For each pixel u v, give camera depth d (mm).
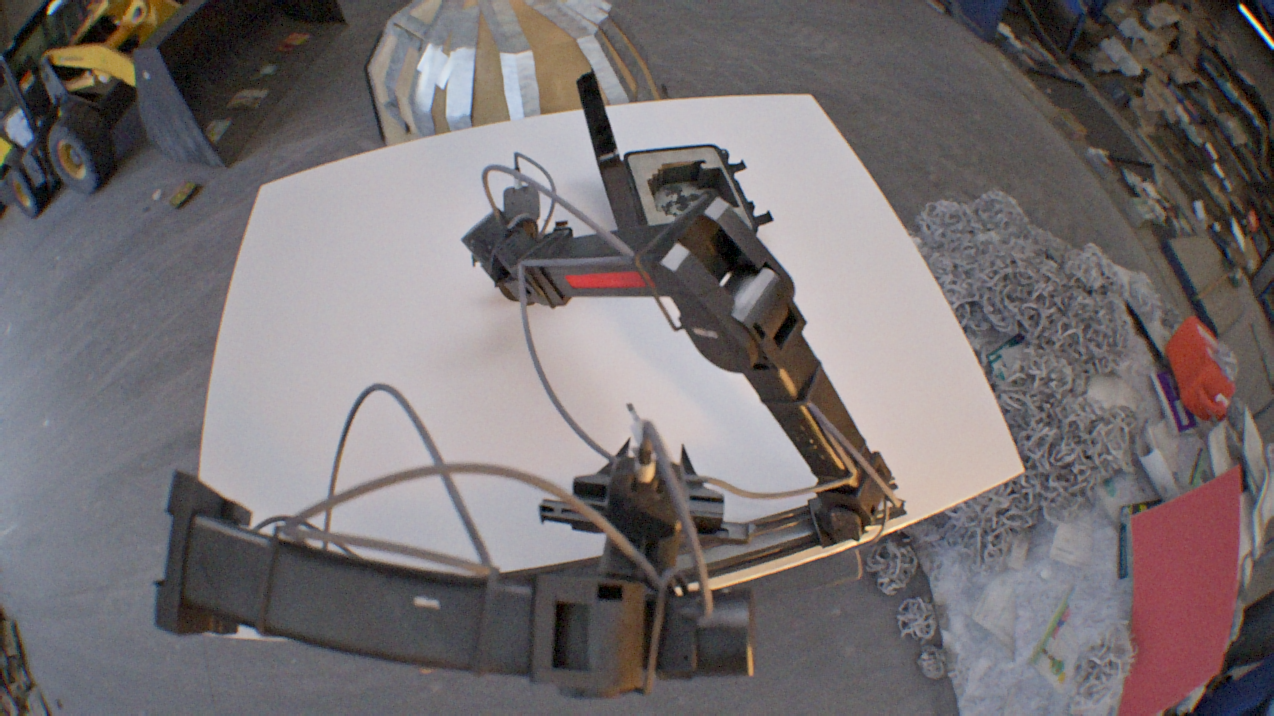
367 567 214
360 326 770
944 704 1194
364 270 826
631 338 772
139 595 1185
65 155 1989
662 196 900
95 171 2205
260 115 2576
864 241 886
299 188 939
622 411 715
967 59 3249
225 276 1946
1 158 1510
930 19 3618
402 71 1478
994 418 717
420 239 861
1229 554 569
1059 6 3332
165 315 1833
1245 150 1893
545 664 223
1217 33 1694
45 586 987
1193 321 911
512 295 632
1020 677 1075
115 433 1510
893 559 1404
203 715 1012
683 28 3011
